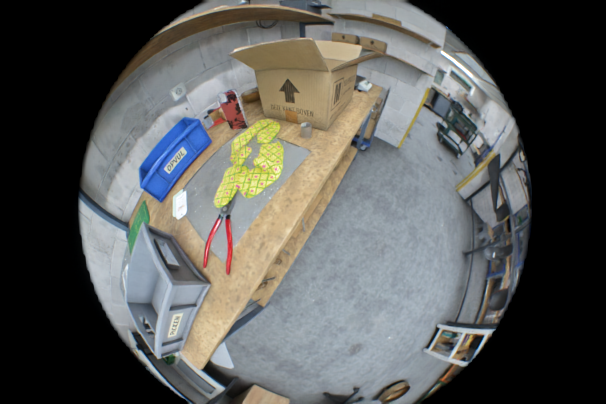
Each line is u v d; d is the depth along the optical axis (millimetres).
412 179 1415
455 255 961
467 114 1588
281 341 782
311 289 988
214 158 382
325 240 1156
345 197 1321
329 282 1008
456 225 1120
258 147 388
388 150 1617
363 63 929
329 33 692
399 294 905
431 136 1917
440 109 2378
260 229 283
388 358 594
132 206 309
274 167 312
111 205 164
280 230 282
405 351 589
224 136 431
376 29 428
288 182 330
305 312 905
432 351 401
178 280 145
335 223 1216
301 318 882
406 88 901
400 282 953
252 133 400
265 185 321
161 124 322
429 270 955
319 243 1146
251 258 257
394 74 846
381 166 1489
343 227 1198
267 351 725
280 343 772
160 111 277
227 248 265
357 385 458
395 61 696
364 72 1031
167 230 279
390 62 741
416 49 392
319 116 369
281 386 501
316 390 471
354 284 988
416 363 433
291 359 692
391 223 1195
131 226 278
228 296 221
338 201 1305
